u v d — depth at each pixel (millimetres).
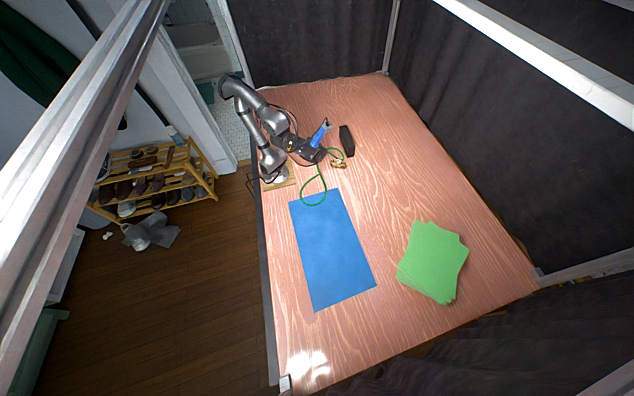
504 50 819
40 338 1238
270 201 1002
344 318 751
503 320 627
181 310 1459
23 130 1334
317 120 1342
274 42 1324
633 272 554
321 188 1055
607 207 643
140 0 338
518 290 826
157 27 330
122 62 235
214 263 1639
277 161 977
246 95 723
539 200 821
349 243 901
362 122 1349
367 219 970
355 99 1484
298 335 718
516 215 925
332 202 1010
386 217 980
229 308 1477
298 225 937
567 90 669
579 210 709
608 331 318
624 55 544
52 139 168
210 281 1567
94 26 1106
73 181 161
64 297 1451
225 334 1394
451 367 381
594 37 592
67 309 1435
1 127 1288
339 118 1362
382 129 1319
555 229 796
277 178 1041
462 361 488
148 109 1480
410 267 799
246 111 832
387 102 1479
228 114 2625
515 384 243
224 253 1684
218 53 2885
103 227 1762
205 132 1721
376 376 1228
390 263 864
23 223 124
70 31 1091
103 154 186
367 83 1604
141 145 1652
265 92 1487
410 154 1210
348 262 857
